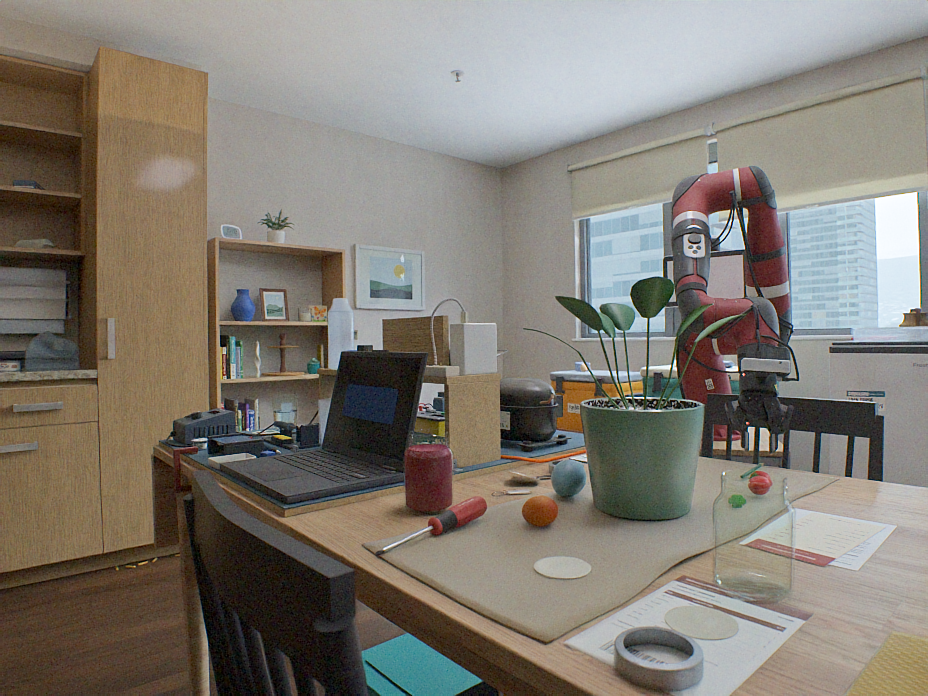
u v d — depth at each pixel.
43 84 2.747
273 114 3.637
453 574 0.658
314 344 3.779
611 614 0.559
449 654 0.659
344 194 3.972
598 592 0.603
